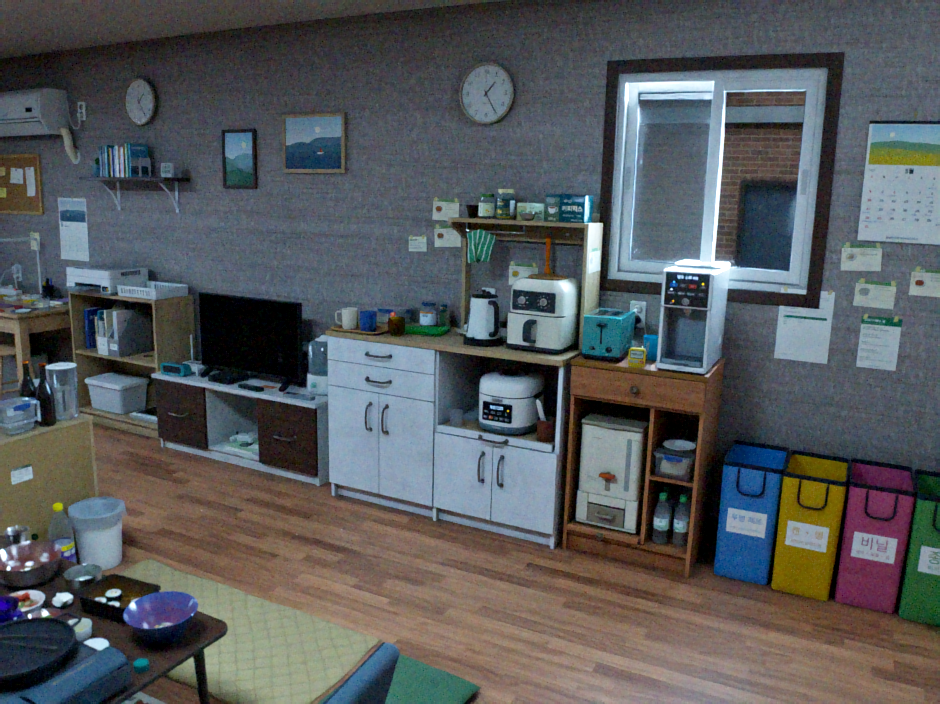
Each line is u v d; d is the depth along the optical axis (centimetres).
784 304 313.8
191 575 298.7
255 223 436.6
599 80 334.0
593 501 325.8
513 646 258.8
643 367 304.5
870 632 269.9
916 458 300.7
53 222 520.5
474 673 243.3
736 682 240.8
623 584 302.9
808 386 315.4
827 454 316.2
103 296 460.0
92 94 482.1
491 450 335.6
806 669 247.8
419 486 356.5
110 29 419.0
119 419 472.1
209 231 454.0
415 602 285.5
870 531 280.5
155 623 204.5
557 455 322.5
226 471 412.0
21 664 167.9
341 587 294.7
